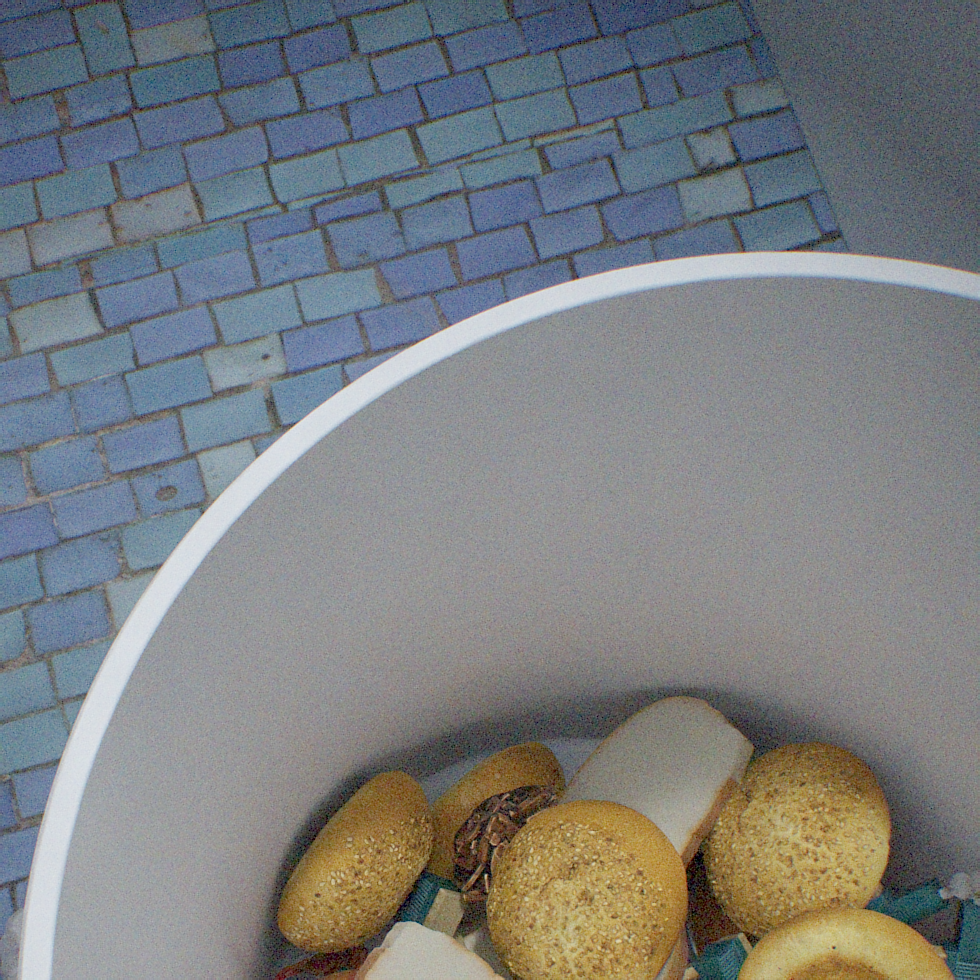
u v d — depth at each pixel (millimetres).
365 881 526
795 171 710
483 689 551
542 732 631
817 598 459
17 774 652
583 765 580
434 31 729
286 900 534
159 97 723
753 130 715
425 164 714
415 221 707
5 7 735
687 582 470
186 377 692
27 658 664
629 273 309
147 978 370
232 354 694
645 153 713
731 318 323
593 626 508
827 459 382
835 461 382
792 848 509
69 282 703
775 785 524
